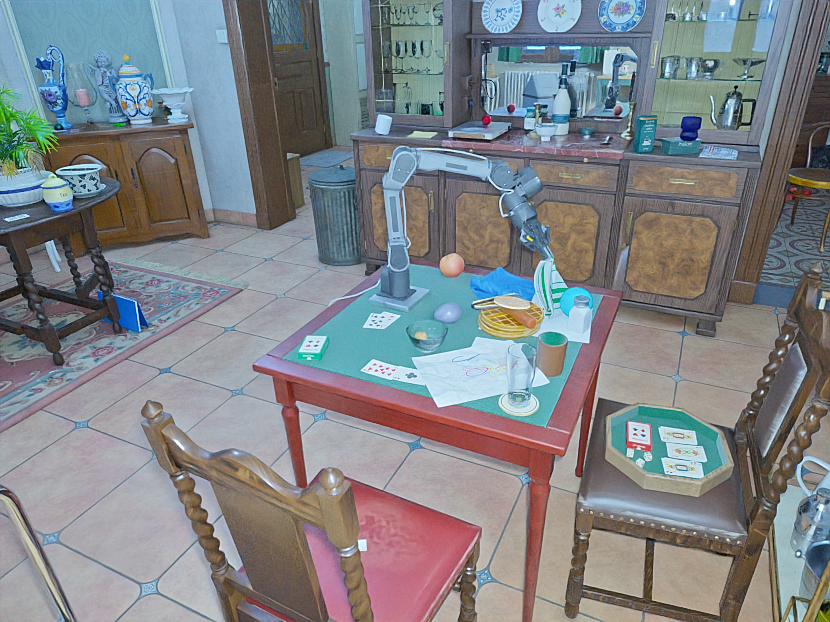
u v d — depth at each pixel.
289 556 0.949
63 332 2.808
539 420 1.236
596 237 2.979
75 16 3.909
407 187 3.328
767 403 1.372
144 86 3.972
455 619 1.615
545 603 1.652
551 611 1.629
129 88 3.918
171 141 4.067
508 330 1.533
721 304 2.860
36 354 2.929
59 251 4.279
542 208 3.036
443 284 1.865
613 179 2.824
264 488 0.860
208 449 2.275
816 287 1.342
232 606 1.181
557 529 1.886
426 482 2.088
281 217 4.683
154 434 0.924
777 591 1.417
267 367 1.448
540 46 3.138
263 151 4.351
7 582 1.755
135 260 4.066
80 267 3.991
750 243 3.133
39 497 2.066
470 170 1.589
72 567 1.798
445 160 1.570
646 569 1.602
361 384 1.371
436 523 1.321
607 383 2.613
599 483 1.427
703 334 2.965
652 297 2.992
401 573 1.204
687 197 2.715
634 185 2.791
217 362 2.849
